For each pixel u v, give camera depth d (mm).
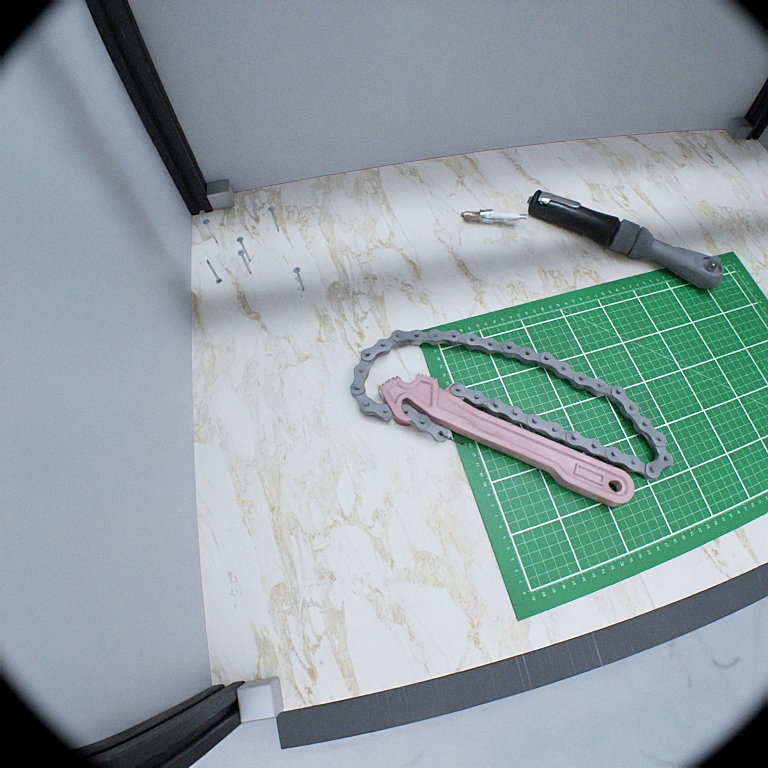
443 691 342
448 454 428
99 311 304
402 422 430
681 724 854
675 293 507
